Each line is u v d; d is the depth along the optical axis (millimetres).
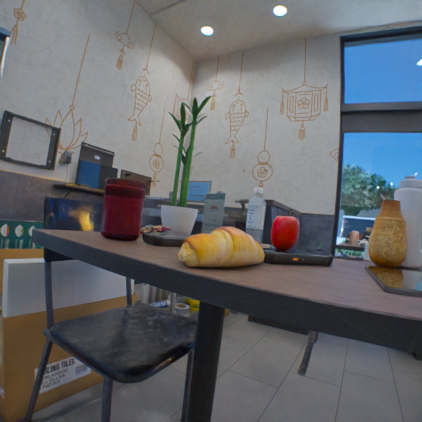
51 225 771
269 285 290
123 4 2806
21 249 2028
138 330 788
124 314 902
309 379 1324
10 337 761
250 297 276
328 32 3069
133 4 2933
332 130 3037
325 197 3038
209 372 689
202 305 703
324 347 1757
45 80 2202
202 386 686
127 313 917
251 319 2199
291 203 3247
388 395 1157
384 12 2530
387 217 563
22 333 798
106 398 571
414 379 1302
